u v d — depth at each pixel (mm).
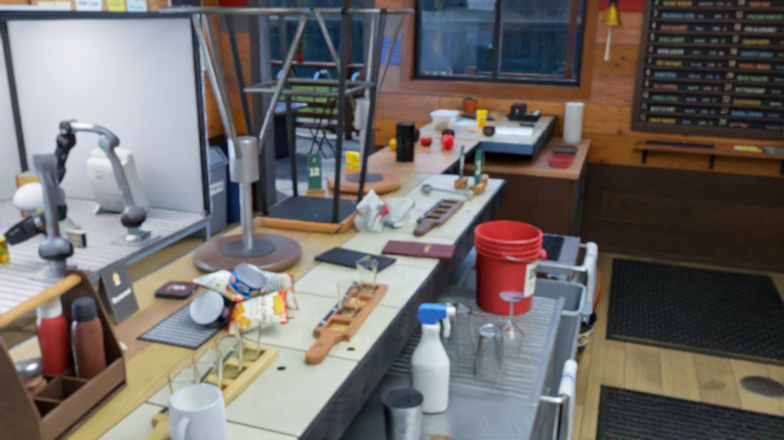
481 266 2305
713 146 4786
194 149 3493
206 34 5739
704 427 3095
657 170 5058
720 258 5085
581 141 5036
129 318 1733
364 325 1711
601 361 3688
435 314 1683
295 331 1675
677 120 4895
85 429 1277
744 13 4590
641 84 4893
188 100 3424
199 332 1656
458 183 3020
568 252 2926
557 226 4152
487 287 2303
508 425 1702
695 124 4864
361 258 2134
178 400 1196
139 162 3624
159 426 1252
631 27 4848
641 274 4887
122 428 1282
